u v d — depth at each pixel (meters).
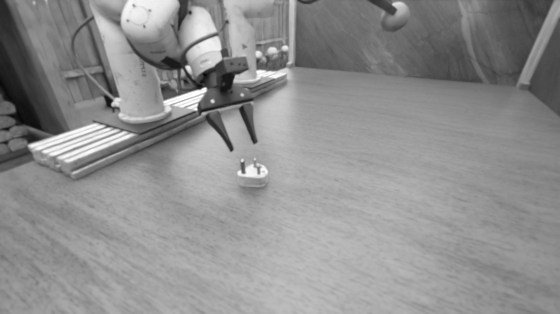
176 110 0.712
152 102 0.636
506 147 0.615
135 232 0.378
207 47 0.469
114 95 3.112
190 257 0.339
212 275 0.315
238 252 0.346
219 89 0.475
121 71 0.582
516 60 1.088
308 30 1.425
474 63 1.156
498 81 1.145
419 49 1.228
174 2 0.429
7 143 1.978
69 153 0.506
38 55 1.645
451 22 1.131
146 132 0.592
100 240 0.364
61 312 0.277
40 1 2.633
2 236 0.371
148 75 0.610
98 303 0.285
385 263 0.330
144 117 0.636
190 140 0.652
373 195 0.454
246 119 0.502
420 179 0.497
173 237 0.369
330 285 0.304
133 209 0.422
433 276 0.314
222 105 0.477
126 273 0.318
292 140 0.651
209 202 0.437
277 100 0.951
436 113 0.825
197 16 0.475
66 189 0.470
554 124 0.742
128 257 0.339
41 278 0.312
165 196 0.452
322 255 0.341
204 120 0.774
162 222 0.396
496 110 0.850
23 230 0.381
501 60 1.110
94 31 3.055
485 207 0.425
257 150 0.604
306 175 0.510
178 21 0.466
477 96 0.993
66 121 1.864
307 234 0.374
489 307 0.281
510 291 0.297
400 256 0.340
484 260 0.334
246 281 0.308
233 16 0.885
